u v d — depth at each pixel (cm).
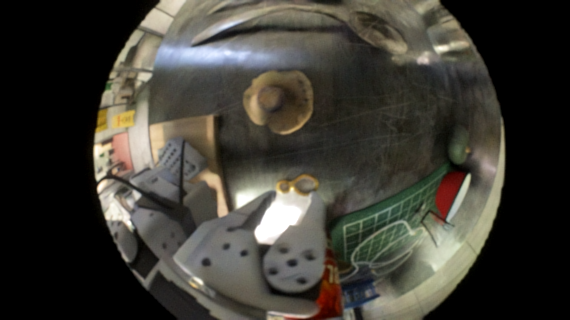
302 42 9.3
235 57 9.4
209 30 7.1
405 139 12.1
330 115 11.3
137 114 75.4
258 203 8.7
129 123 65.0
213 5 5.8
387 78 10.2
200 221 6.6
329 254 10.0
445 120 11.3
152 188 5.6
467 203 8.0
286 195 13.4
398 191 14.0
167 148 9.0
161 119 10.3
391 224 15.2
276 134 11.6
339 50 9.5
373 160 12.6
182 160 7.5
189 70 9.1
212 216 8.3
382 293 23.6
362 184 13.3
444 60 7.4
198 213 6.6
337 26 8.6
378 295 16.4
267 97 7.4
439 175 13.8
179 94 9.8
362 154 12.4
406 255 22.9
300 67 10.0
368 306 24.7
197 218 6.3
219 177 11.6
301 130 11.6
